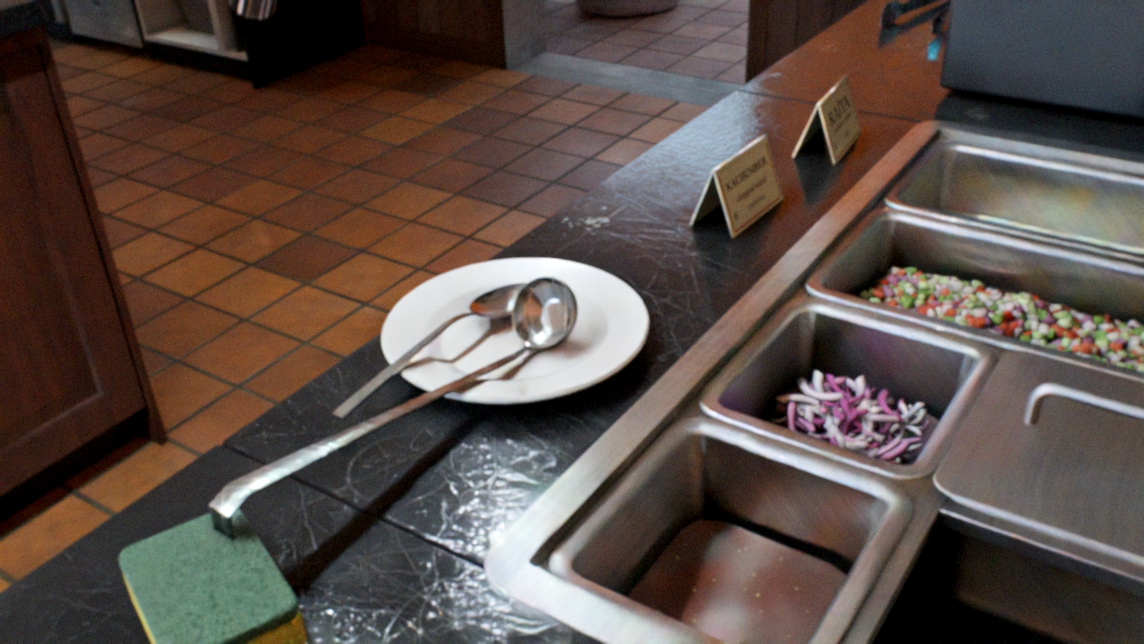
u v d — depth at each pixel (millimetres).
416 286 2686
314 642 542
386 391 728
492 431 685
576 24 4571
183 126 3712
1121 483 620
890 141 1062
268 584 533
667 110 3668
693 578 663
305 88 4005
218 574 540
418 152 3429
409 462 662
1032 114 1108
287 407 716
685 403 713
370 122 3676
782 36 3406
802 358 835
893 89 1186
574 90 3868
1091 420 671
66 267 1882
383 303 2621
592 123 3587
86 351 1968
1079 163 1015
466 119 3664
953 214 934
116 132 3687
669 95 3790
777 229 909
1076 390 647
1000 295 881
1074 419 673
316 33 4176
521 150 3412
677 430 690
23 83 1731
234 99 3928
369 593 569
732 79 3905
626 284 839
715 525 703
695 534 697
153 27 4276
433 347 755
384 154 3427
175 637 506
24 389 1877
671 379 723
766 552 678
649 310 805
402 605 561
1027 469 635
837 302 821
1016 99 1119
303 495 639
